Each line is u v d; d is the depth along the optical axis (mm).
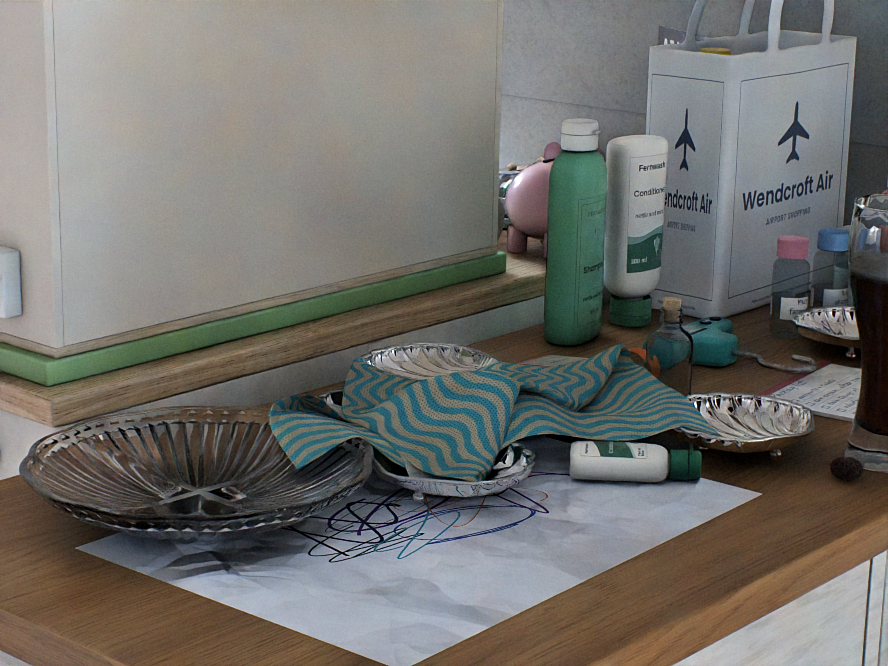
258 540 1355
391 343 1831
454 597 1262
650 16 2484
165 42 1593
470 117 1904
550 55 2602
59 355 1569
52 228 1541
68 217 1551
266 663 1160
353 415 1532
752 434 1578
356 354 1796
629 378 1653
